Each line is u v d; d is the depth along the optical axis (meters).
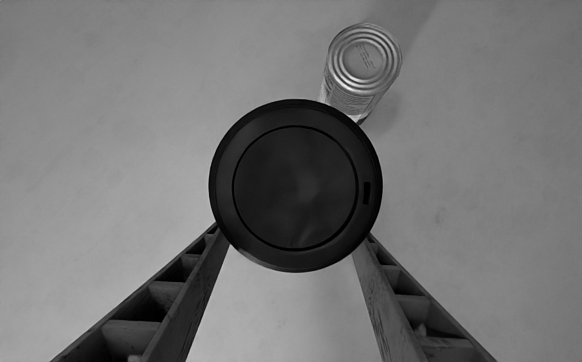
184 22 0.358
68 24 0.357
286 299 0.302
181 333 0.080
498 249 0.311
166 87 0.343
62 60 0.348
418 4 0.364
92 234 0.312
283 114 0.106
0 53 0.349
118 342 0.071
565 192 0.322
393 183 0.323
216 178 0.108
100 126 0.334
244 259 0.308
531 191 0.323
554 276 0.307
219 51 0.351
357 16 0.360
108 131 0.333
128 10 0.360
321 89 0.287
